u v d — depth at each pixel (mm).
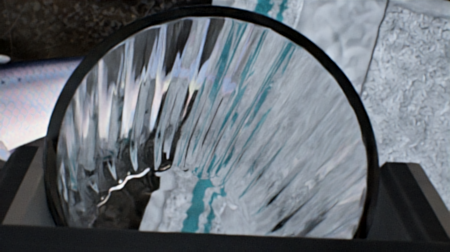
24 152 192
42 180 182
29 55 526
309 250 133
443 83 496
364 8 506
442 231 166
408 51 500
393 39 502
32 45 526
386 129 496
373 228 199
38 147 195
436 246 135
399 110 497
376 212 196
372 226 200
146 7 523
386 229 186
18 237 131
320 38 506
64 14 527
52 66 504
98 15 525
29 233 132
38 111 495
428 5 503
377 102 498
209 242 133
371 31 504
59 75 502
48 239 131
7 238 131
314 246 134
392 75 500
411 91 497
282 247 133
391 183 189
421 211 174
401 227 173
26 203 167
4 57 511
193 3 520
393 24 503
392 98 498
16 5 531
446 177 489
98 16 525
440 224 168
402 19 503
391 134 495
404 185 186
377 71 501
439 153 491
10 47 527
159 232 135
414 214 172
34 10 529
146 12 522
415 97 497
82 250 129
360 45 504
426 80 497
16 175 180
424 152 492
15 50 527
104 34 523
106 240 132
